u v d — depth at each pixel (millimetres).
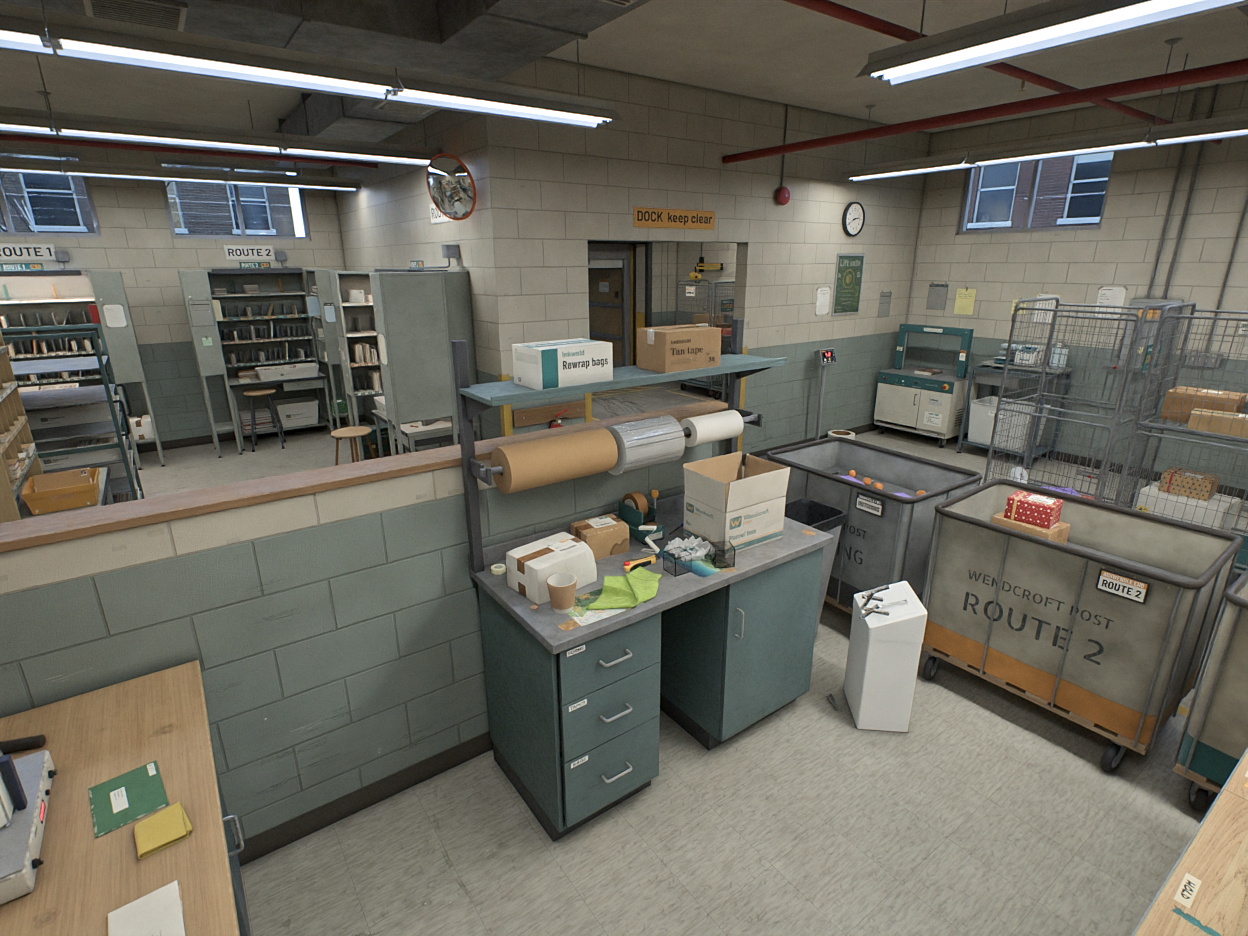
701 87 5243
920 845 2320
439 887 2175
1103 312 4275
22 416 3754
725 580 2394
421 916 2079
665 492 3026
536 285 4818
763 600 2617
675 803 2506
